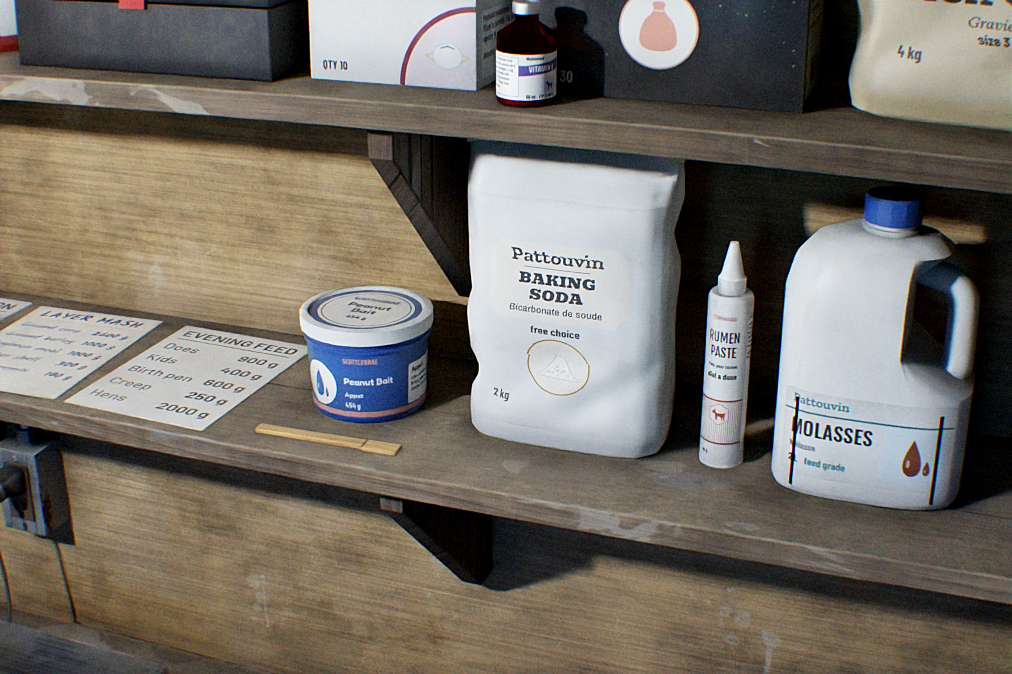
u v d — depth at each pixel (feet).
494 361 3.916
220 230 4.705
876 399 3.527
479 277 3.853
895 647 4.376
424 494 3.817
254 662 5.333
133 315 4.889
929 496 3.587
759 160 3.186
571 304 3.757
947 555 3.423
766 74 3.353
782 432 3.685
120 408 4.188
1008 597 3.337
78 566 5.488
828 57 3.827
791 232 4.036
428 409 4.200
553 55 3.378
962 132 3.221
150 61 3.767
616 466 3.868
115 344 4.640
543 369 3.874
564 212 3.692
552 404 3.883
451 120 3.412
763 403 4.237
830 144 3.118
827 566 3.477
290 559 5.091
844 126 3.254
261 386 4.338
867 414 3.548
